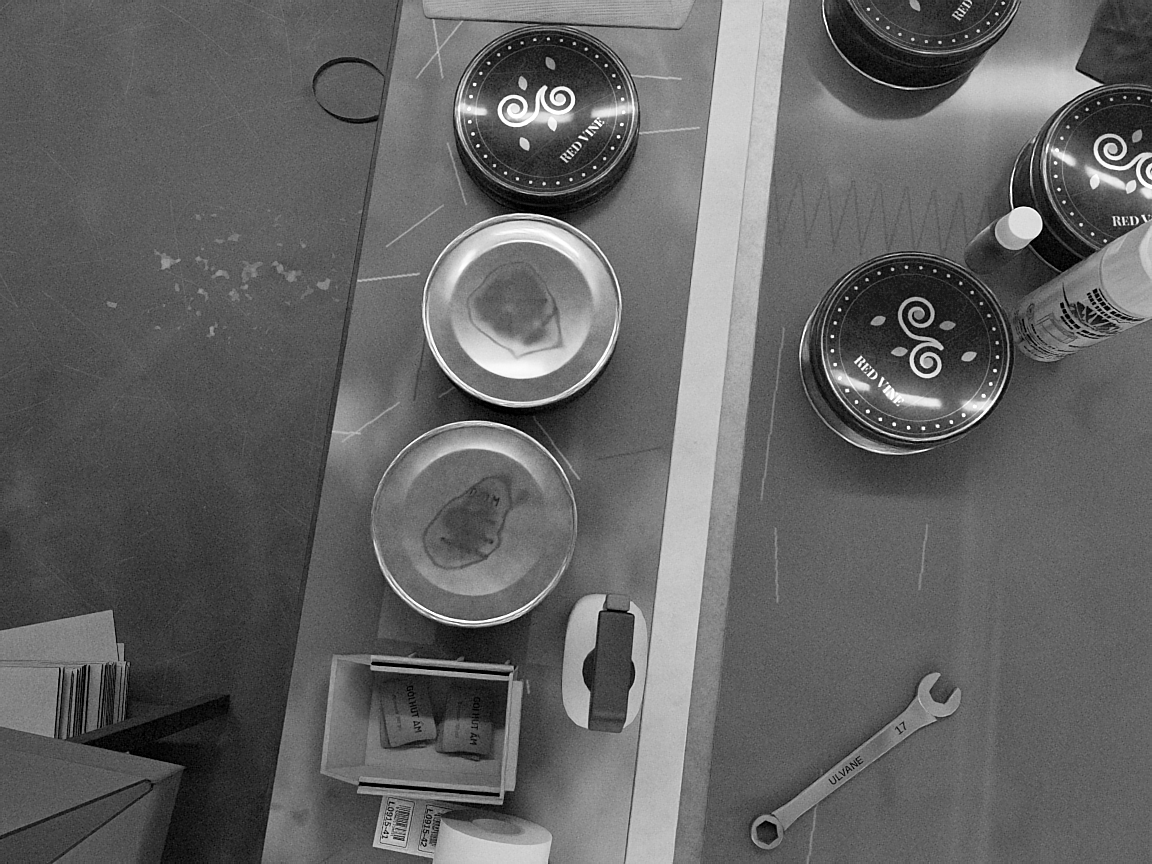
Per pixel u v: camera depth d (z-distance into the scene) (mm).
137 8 1746
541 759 821
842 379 814
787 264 889
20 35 1740
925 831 815
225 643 1578
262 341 1653
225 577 1594
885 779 821
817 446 864
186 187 1695
